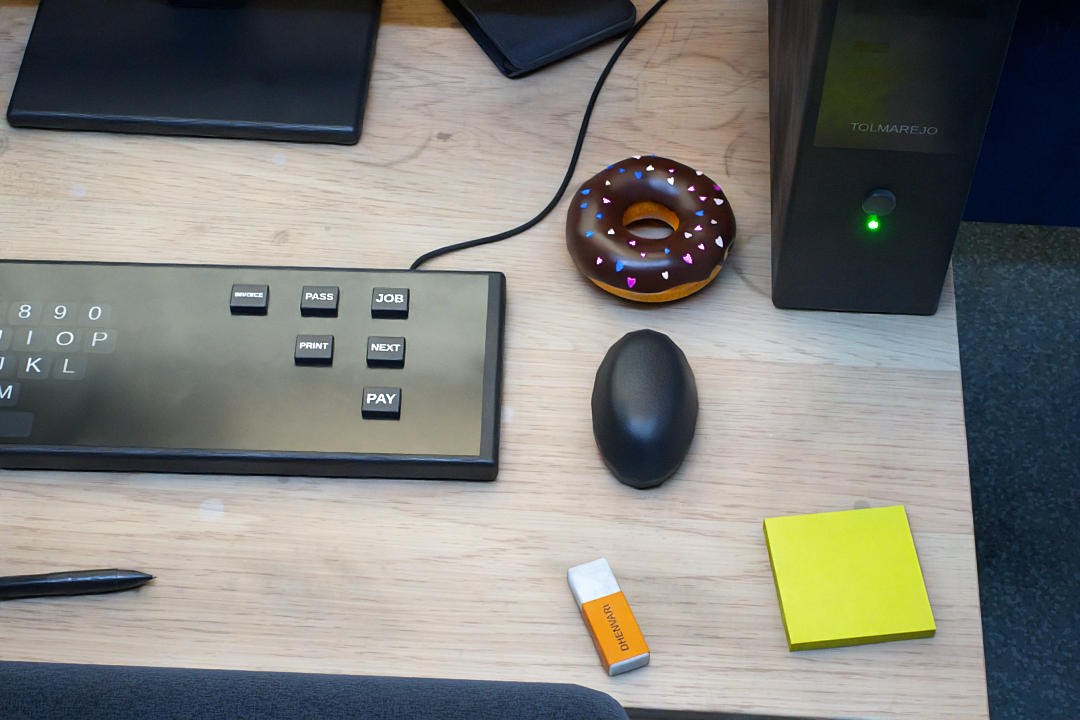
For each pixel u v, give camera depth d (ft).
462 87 4.162
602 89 4.165
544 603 3.431
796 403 3.691
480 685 2.666
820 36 3.251
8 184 3.982
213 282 3.764
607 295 3.837
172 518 3.521
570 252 3.819
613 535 3.515
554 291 3.841
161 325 3.701
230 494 3.553
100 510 3.529
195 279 3.767
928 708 3.323
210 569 3.460
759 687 3.341
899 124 3.399
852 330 3.795
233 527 3.512
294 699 2.632
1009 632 6.135
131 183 3.988
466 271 3.794
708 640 3.393
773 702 3.325
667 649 3.381
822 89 3.344
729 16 4.301
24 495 3.545
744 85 4.178
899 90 3.335
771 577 3.469
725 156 4.057
